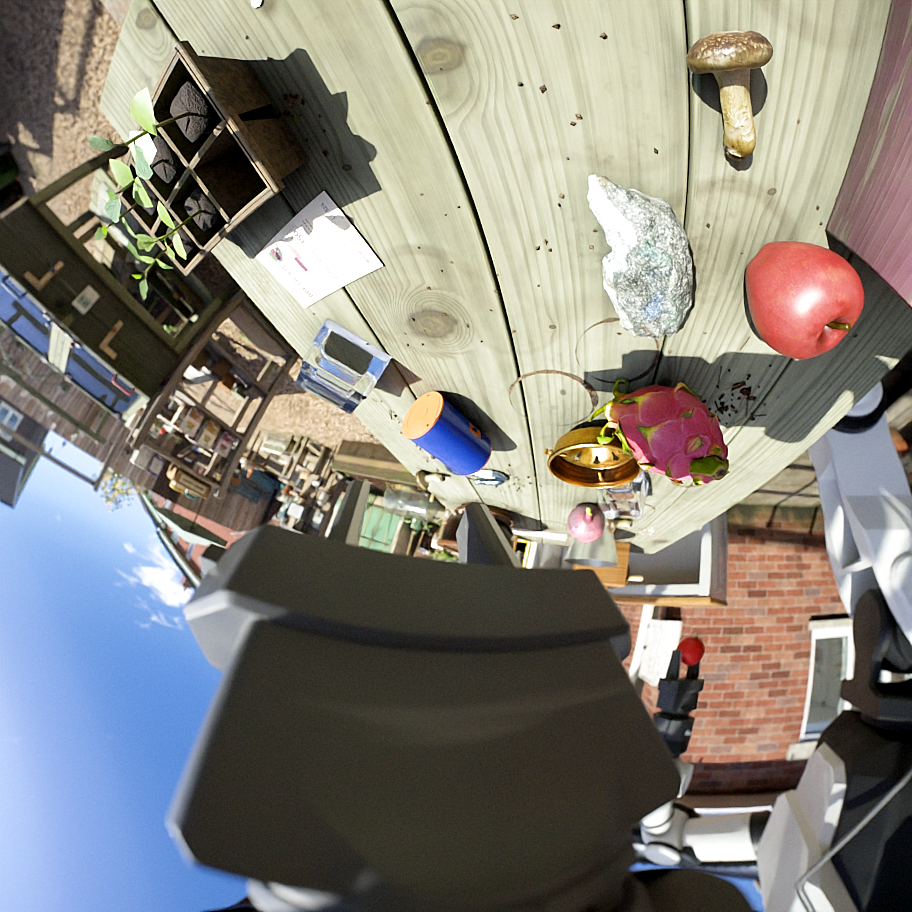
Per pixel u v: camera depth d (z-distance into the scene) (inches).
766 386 5.86
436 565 2.52
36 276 13.29
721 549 39.08
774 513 54.45
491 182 4.96
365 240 7.22
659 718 10.86
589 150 3.56
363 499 4.26
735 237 3.39
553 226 5.45
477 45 2.27
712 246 3.91
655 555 51.54
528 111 3.26
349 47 2.45
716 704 36.22
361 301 9.50
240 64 2.34
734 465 9.87
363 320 10.40
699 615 54.00
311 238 7.29
